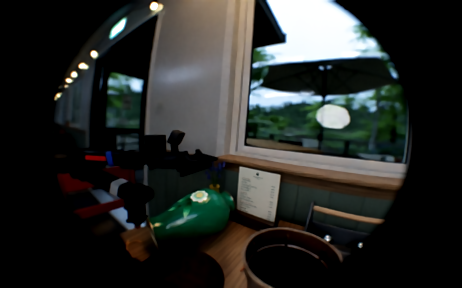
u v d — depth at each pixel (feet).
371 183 1.385
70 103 10.118
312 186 1.830
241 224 1.744
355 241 1.239
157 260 1.005
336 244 1.343
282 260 0.948
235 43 2.496
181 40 3.057
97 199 5.875
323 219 1.757
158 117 3.440
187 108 2.953
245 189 1.820
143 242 1.302
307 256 0.874
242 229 1.659
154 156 1.481
